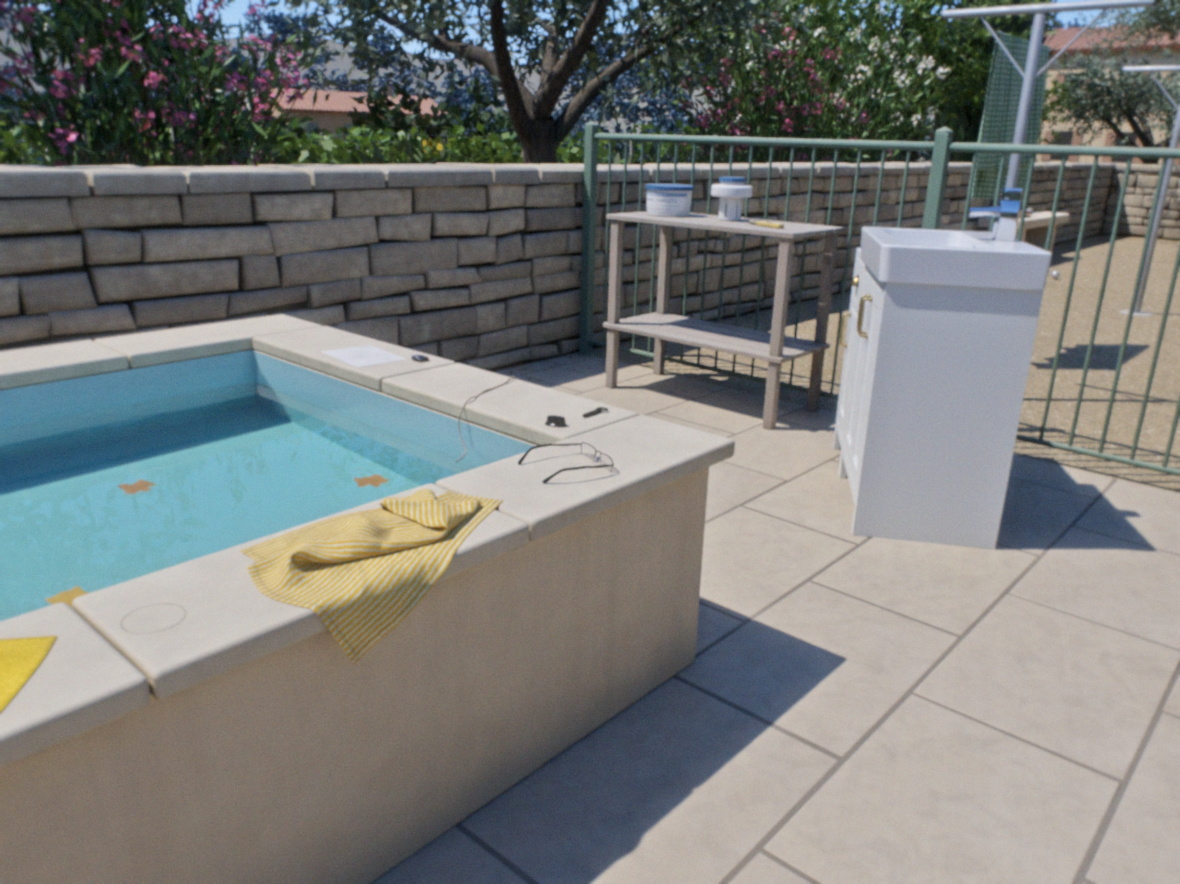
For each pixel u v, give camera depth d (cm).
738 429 359.8
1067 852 147.9
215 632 108.0
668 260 421.4
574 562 156.9
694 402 394.8
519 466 164.8
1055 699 188.9
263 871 121.0
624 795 157.8
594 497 152.3
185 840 110.7
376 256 371.5
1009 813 156.2
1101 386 442.5
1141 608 227.9
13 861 95.4
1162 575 246.0
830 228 355.3
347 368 229.9
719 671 195.4
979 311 239.6
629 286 501.7
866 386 267.7
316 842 126.9
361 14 881.8
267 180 327.4
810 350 364.6
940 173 332.6
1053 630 215.9
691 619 192.6
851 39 998.2
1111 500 297.7
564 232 451.5
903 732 176.8
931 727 178.6
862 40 1000.4
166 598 115.4
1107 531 273.5
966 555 254.5
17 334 279.5
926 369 246.8
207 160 500.1
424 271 392.3
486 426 197.5
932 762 168.5
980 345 242.2
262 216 330.3
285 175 332.3
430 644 134.9
